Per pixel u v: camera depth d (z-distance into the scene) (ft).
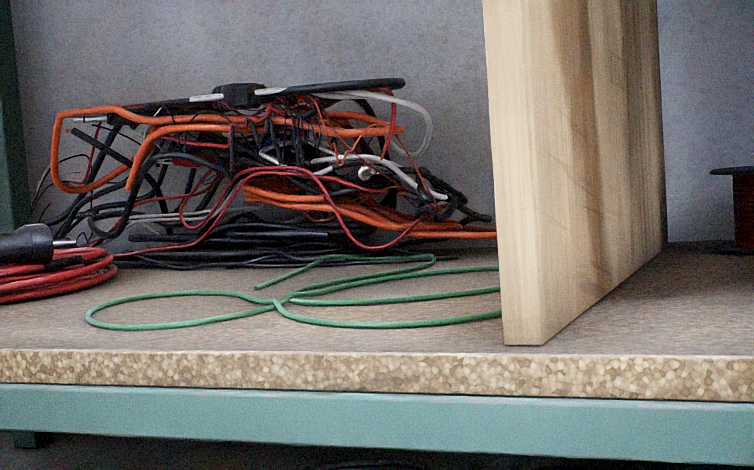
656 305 1.883
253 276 2.798
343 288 2.400
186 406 1.744
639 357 1.467
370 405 1.613
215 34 3.503
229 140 2.940
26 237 2.586
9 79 3.694
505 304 1.601
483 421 1.544
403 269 2.628
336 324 1.891
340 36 3.330
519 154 1.567
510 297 1.596
